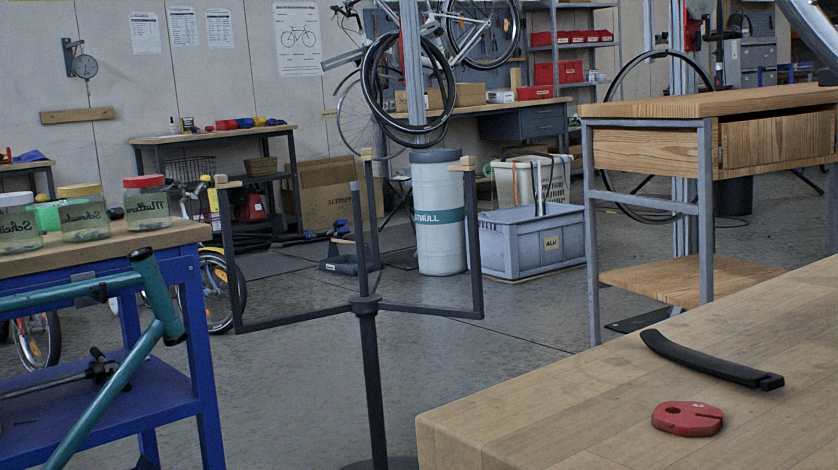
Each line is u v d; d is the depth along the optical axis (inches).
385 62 273.18
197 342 59.49
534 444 16.98
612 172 336.35
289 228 254.76
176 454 98.41
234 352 136.42
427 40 198.05
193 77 234.84
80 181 218.45
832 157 80.79
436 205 175.89
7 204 52.08
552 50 302.85
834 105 80.45
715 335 22.84
